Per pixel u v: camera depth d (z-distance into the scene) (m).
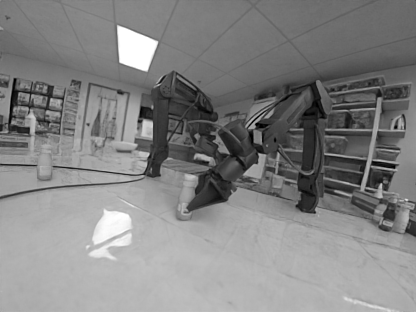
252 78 2.493
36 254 0.139
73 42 1.984
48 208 0.231
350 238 0.311
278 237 0.290
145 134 3.708
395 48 1.085
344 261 0.224
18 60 2.444
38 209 0.220
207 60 2.190
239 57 1.970
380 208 0.436
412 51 1.030
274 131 0.338
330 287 0.166
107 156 0.903
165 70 2.726
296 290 0.161
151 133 3.779
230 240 0.259
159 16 1.422
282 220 0.377
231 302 0.139
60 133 3.058
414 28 0.831
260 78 2.433
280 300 0.146
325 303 0.142
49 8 1.305
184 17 1.404
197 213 0.350
